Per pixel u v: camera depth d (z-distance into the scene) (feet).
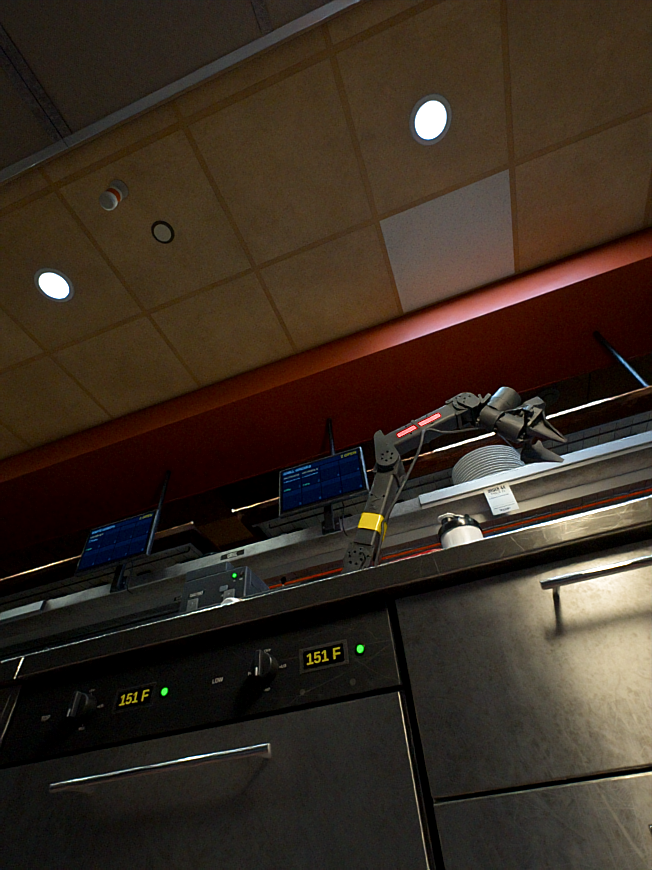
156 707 2.226
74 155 5.589
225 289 6.990
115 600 5.720
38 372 7.773
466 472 5.221
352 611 2.206
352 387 7.622
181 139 5.563
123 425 8.383
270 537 6.748
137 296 6.950
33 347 7.423
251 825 1.759
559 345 7.358
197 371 8.034
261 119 5.487
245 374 8.084
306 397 7.694
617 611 1.814
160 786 1.972
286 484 5.412
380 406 7.983
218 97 5.301
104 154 5.608
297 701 2.012
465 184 6.207
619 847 1.389
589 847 1.410
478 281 7.249
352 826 1.649
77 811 2.024
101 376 7.939
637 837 1.390
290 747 1.896
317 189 6.091
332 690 1.991
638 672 1.660
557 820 1.475
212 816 1.826
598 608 1.845
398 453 3.455
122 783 2.037
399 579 2.146
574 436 5.692
